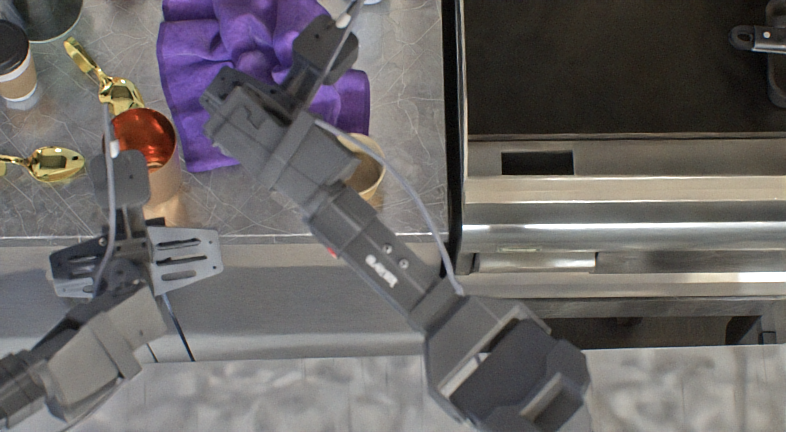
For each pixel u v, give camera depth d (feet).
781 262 5.695
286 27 5.476
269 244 5.566
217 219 5.302
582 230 5.278
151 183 5.046
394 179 5.363
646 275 5.811
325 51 4.146
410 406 5.050
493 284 5.811
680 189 5.316
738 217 5.283
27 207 5.310
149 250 4.217
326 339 6.838
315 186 3.839
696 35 5.452
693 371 5.104
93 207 5.313
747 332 6.643
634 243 5.337
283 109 4.100
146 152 5.339
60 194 5.329
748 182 5.261
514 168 5.505
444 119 5.450
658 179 5.220
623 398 5.068
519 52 5.420
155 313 3.971
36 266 5.771
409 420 5.033
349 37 4.169
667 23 5.468
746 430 5.033
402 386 5.074
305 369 5.092
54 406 3.863
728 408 5.059
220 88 4.317
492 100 5.351
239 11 5.480
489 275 5.800
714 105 5.353
